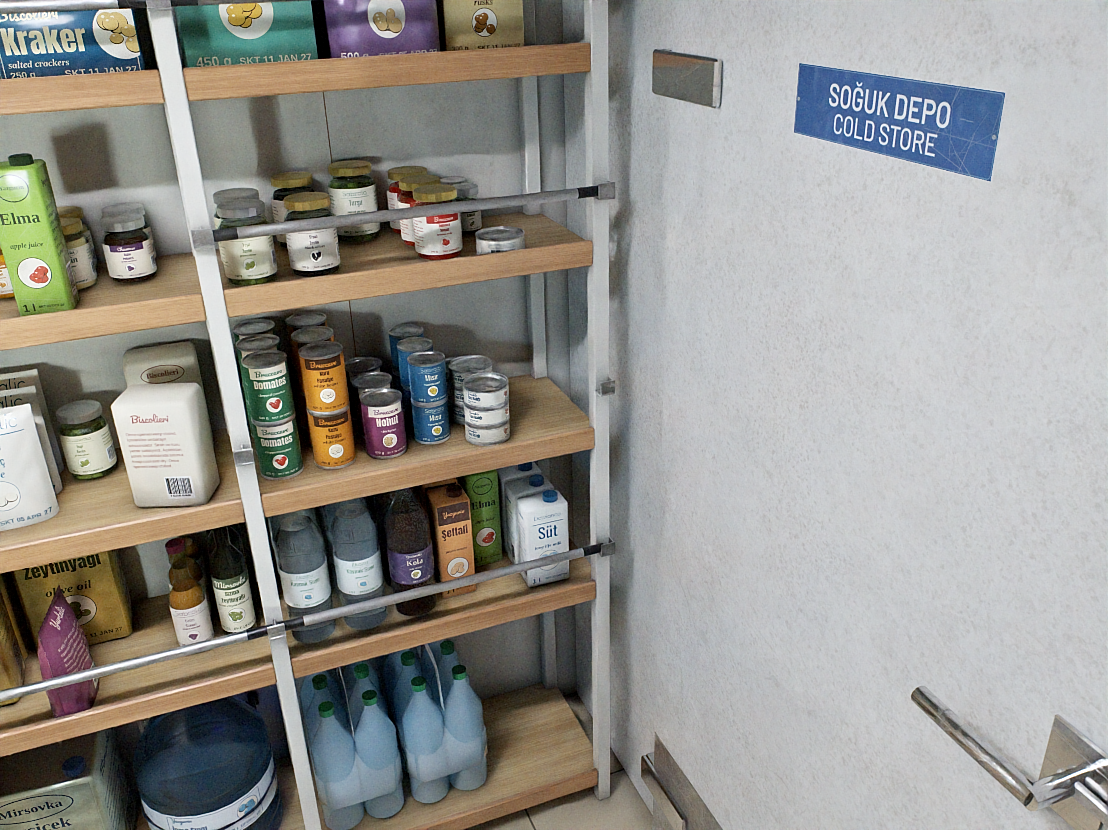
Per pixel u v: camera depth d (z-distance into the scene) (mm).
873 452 1077
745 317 1277
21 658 1792
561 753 2285
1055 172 789
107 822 1882
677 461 1550
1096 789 860
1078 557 839
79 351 1769
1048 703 903
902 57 925
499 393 1791
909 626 1074
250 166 1753
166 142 1686
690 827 1781
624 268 1794
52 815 1830
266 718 2241
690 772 1736
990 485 920
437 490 1936
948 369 944
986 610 957
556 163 1967
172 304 1449
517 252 1623
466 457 1743
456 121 1858
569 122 1909
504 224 1890
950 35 865
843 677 1217
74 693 1670
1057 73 770
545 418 1927
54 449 1759
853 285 1056
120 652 1853
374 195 1770
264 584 1694
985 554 944
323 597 1820
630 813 2208
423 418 1816
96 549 1556
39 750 1890
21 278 1425
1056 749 896
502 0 1626
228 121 1709
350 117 1783
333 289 1531
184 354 1748
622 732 2284
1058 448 837
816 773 1322
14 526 1603
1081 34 744
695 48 1270
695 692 1651
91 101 1306
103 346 1782
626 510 2004
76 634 1690
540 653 2474
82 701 1691
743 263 1257
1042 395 843
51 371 1765
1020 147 817
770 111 1140
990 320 883
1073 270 790
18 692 1583
